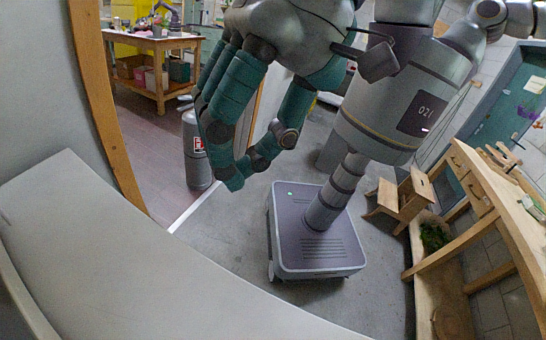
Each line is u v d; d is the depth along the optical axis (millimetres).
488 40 417
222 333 200
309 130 2649
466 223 1367
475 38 395
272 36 129
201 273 252
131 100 2275
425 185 1344
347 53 133
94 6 281
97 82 375
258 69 147
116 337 161
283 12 122
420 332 800
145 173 1452
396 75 472
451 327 775
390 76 483
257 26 127
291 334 214
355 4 156
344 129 669
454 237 1439
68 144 376
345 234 1104
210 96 183
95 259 219
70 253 211
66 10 245
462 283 1077
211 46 3492
